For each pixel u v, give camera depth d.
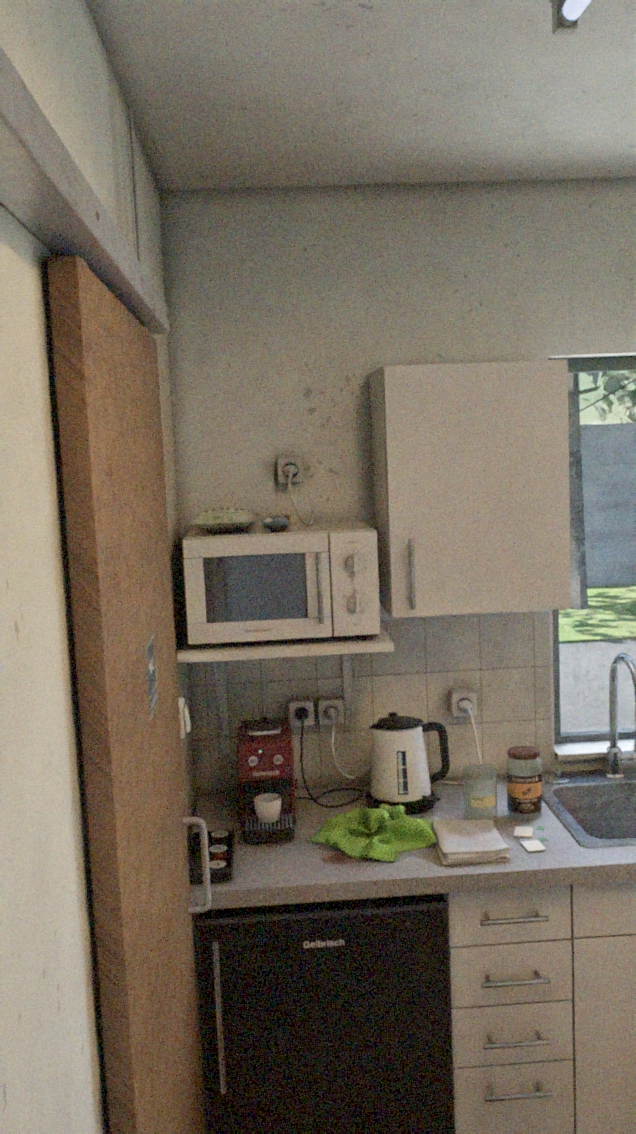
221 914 2.174
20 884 0.855
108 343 1.261
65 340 1.070
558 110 2.064
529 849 2.277
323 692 2.744
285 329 2.631
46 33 1.160
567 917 2.242
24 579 0.923
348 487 2.688
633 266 2.668
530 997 2.258
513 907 2.232
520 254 2.646
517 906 2.232
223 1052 2.141
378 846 2.277
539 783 2.467
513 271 2.650
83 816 1.149
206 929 2.152
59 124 1.214
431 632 2.744
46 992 0.929
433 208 2.619
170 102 1.919
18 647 0.889
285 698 2.740
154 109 1.954
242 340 2.628
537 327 2.671
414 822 2.341
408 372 2.363
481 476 2.401
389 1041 2.207
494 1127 2.289
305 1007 2.186
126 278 1.306
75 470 1.086
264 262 2.609
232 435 2.654
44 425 1.043
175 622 2.427
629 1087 2.298
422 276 2.637
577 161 2.455
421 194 2.614
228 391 2.640
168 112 1.975
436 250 2.632
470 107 2.022
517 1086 2.281
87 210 1.001
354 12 1.554
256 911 2.181
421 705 2.765
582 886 2.236
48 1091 0.918
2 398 0.876
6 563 0.861
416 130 2.156
